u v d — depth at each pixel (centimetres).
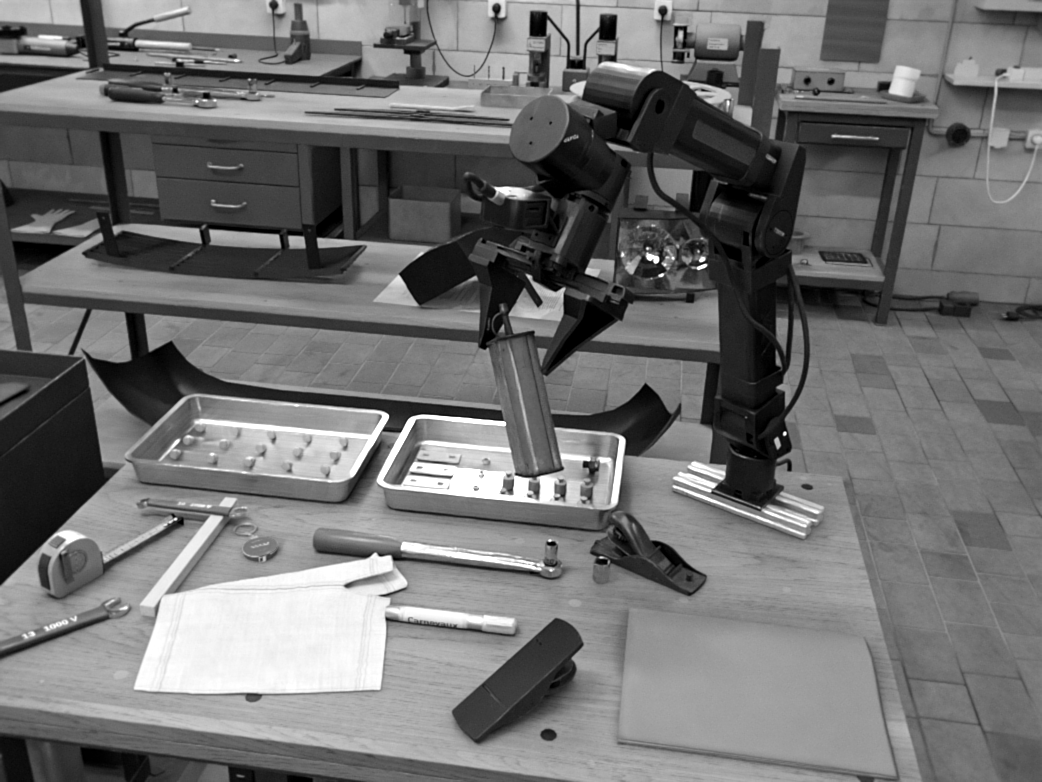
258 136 224.8
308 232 248.2
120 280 253.9
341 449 142.5
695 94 93.7
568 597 114.1
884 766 92.5
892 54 409.5
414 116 227.8
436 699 98.9
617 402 343.1
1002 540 274.5
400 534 124.3
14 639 103.3
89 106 229.8
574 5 419.0
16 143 479.2
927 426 334.2
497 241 242.4
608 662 104.5
